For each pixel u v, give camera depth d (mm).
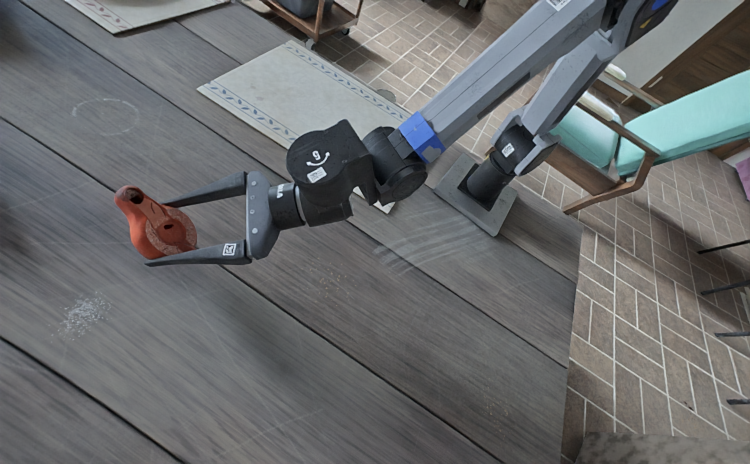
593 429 1298
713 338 1794
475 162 703
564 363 519
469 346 484
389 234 548
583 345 1503
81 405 324
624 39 314
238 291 425
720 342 1793
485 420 434
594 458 1124
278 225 357
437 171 671
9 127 450
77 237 401
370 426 389
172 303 394
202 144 529
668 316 1782
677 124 1608
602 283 1764
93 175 448
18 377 323
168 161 494
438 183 633
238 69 644
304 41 2117
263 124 586
